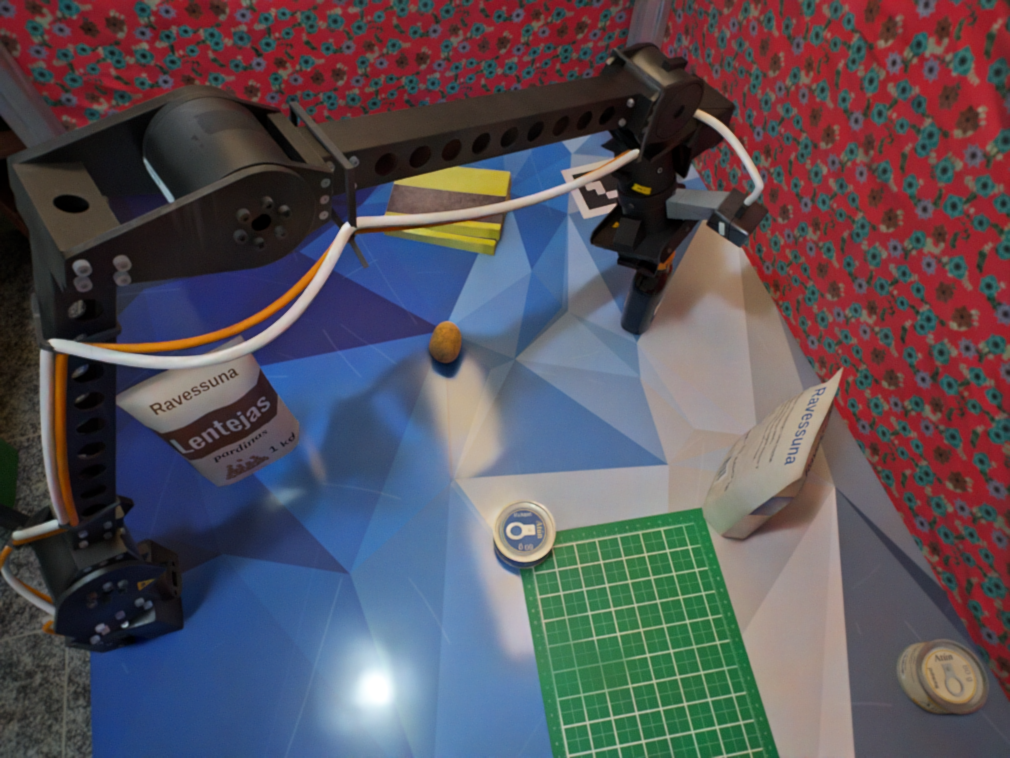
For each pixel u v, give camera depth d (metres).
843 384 0.794
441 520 0.752
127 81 0.848
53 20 0.762
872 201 0.674
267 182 0.353
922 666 0.654
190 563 0.728
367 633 0.696
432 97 1.007
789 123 0.766
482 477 0.775
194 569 0.725
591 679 0.675
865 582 0.723
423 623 0.701
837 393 0.810
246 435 0.706
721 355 0.853
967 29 0.529
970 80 0.538
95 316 0.380
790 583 0.722
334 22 0.862
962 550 0.679
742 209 0.624
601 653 0.686
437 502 0.761
